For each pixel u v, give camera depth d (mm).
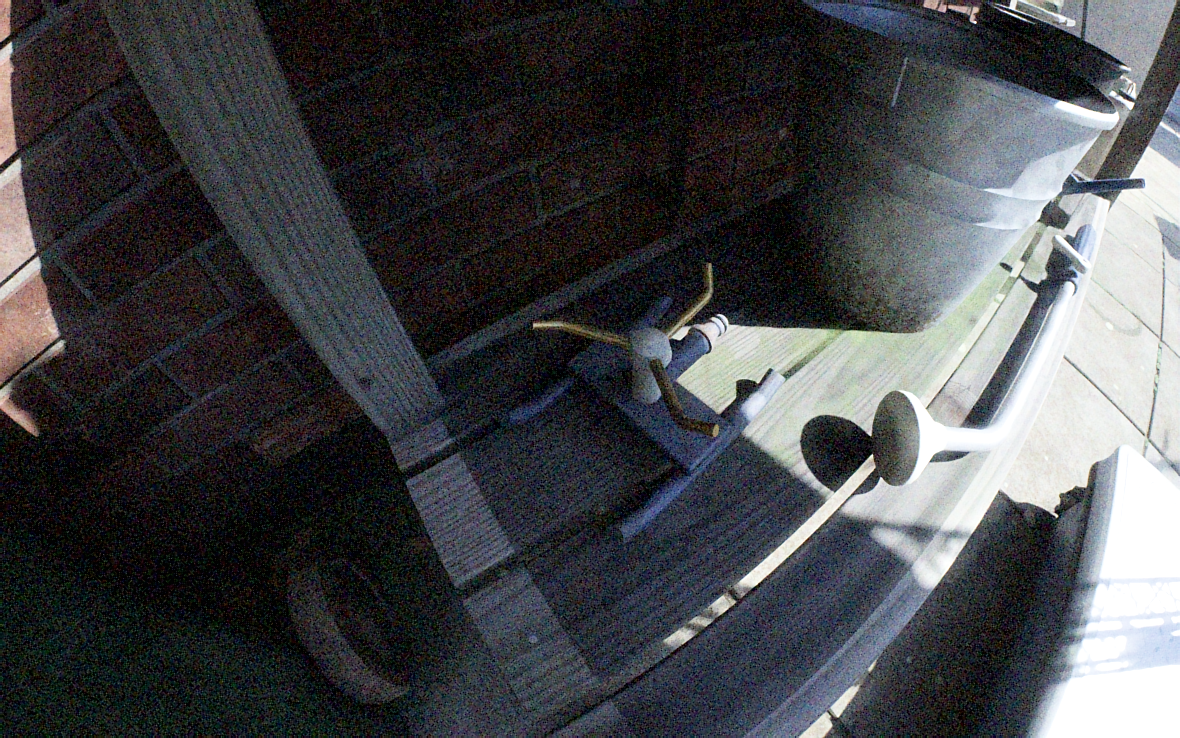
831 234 347
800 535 540
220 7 126
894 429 268
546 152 464
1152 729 138
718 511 295
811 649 227
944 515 261
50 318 253
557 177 493
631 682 234
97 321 288
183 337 356
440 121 378
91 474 357
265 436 472
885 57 203
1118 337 632
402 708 446
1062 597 305
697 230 487
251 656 266
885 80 211
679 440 303
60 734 85
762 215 496
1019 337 346
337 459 581
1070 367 615
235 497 513
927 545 251
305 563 402
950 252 273
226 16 130
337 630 355
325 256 233
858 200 299
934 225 263
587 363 353
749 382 358
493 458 340
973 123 193
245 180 181
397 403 341
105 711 117
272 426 473
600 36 397
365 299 266
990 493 262
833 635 229
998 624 398
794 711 205
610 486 317
